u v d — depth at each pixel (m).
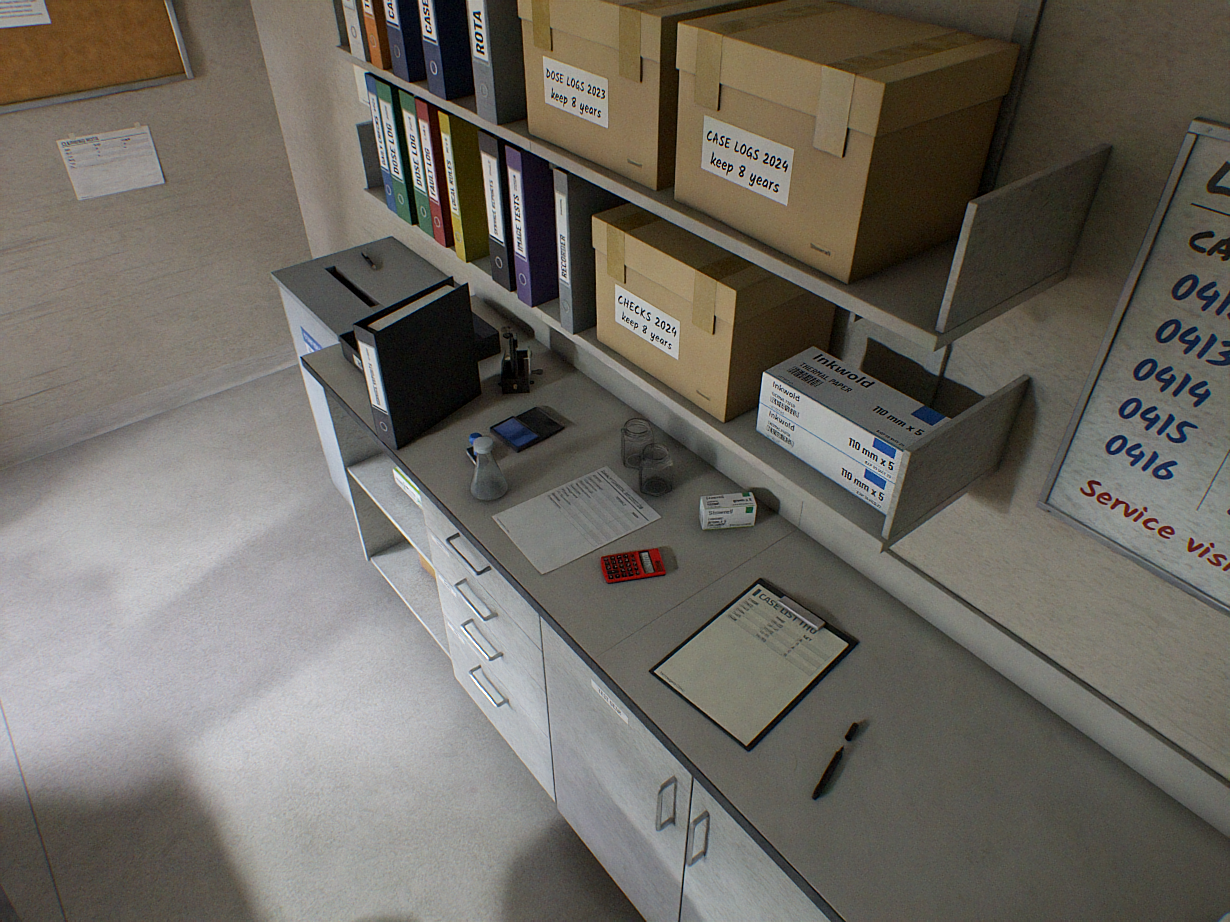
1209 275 1.038
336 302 2.623
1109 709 1.400
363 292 2.699
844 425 1.278
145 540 3.093
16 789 2.355
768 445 1.418
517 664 1.982
